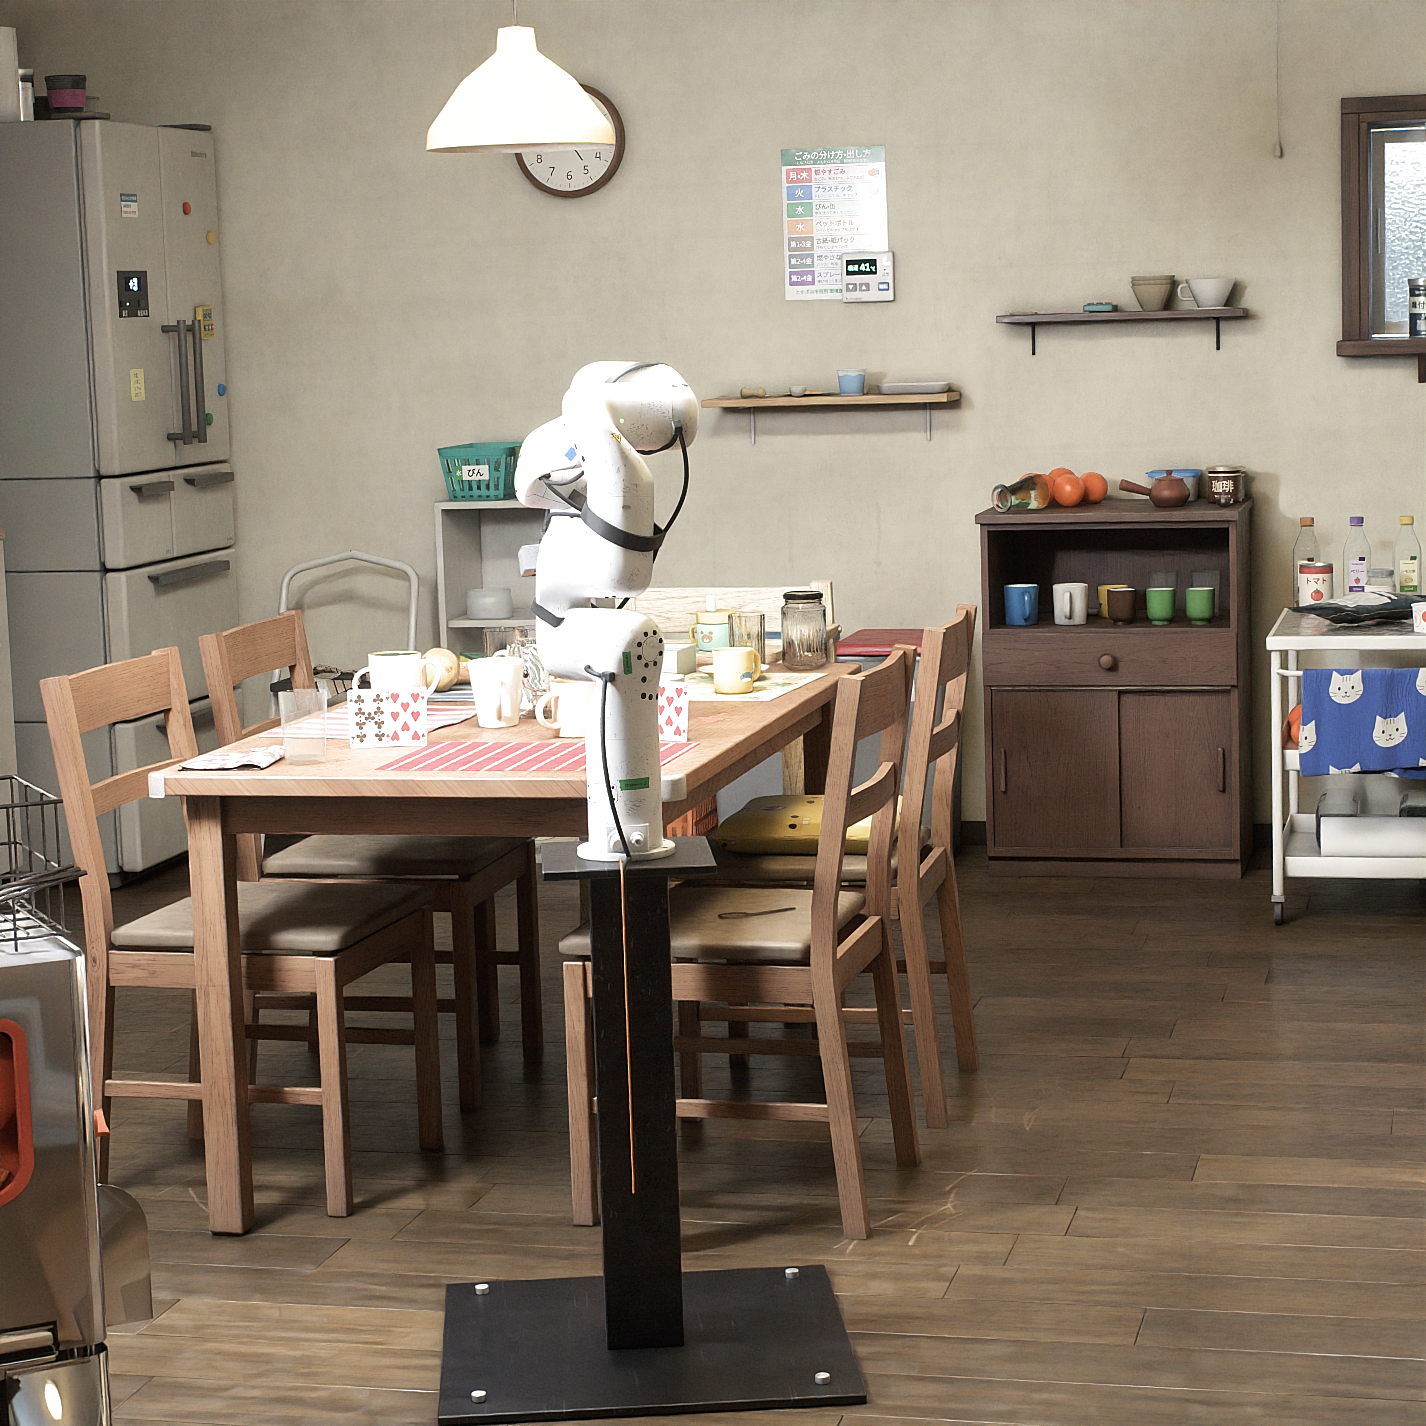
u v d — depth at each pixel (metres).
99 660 7.390
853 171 7.572
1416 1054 5.503
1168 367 7.456
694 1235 4.577
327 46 7.846
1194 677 7.094
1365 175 7.275
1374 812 7.483
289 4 7.855
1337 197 7.310
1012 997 6.049
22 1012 3.259
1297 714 7.047
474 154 7.793
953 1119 5.171
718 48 7.611
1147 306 7.356
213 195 7.859
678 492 7.785
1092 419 7.516
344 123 7.863
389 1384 3.984
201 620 7.786
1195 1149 4.945
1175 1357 3.989
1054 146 7.450
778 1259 4.449
